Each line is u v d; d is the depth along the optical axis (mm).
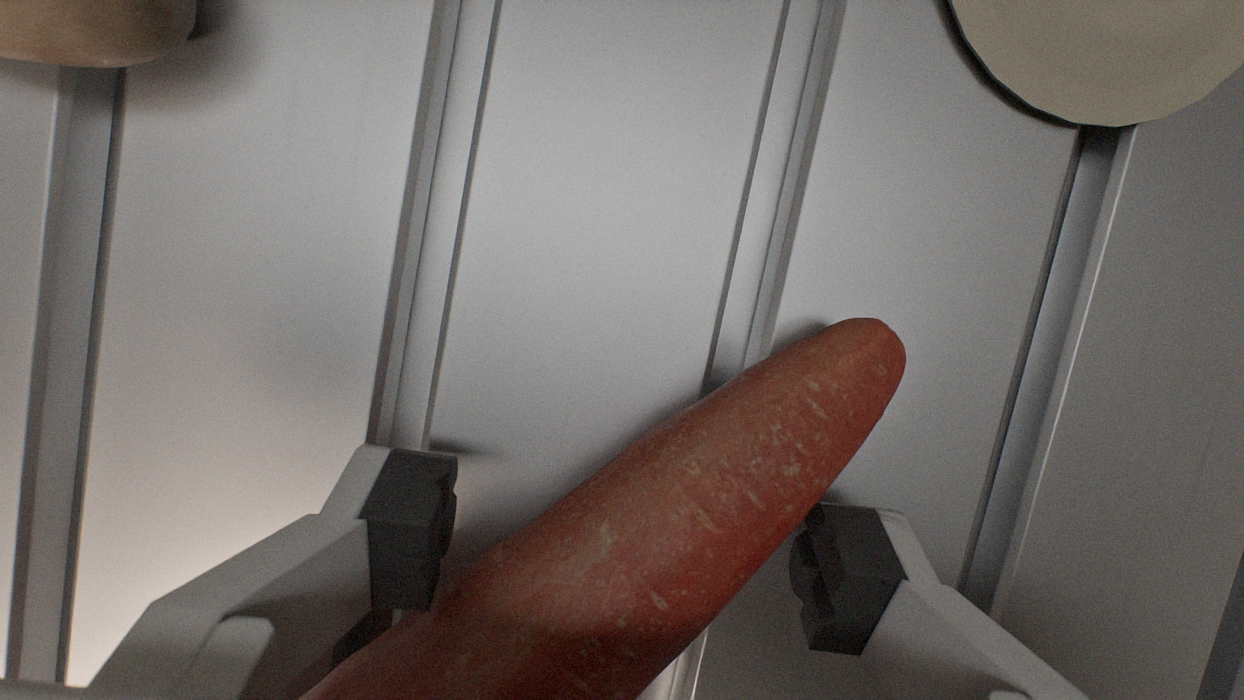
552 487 118
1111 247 119
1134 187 118
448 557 119
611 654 88
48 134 106
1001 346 120
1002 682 81
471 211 111
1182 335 122
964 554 125
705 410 99
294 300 111
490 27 119
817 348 99
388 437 125
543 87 110
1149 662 130
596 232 113
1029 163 116
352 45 107
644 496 92
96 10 85
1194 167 118
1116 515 126
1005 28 109
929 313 119
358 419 115
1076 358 121
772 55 111
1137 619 129
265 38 106
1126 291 120
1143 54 109
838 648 100
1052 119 116
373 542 88
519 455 117
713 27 110
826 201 115
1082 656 129
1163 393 123
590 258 114
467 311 114
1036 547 126
